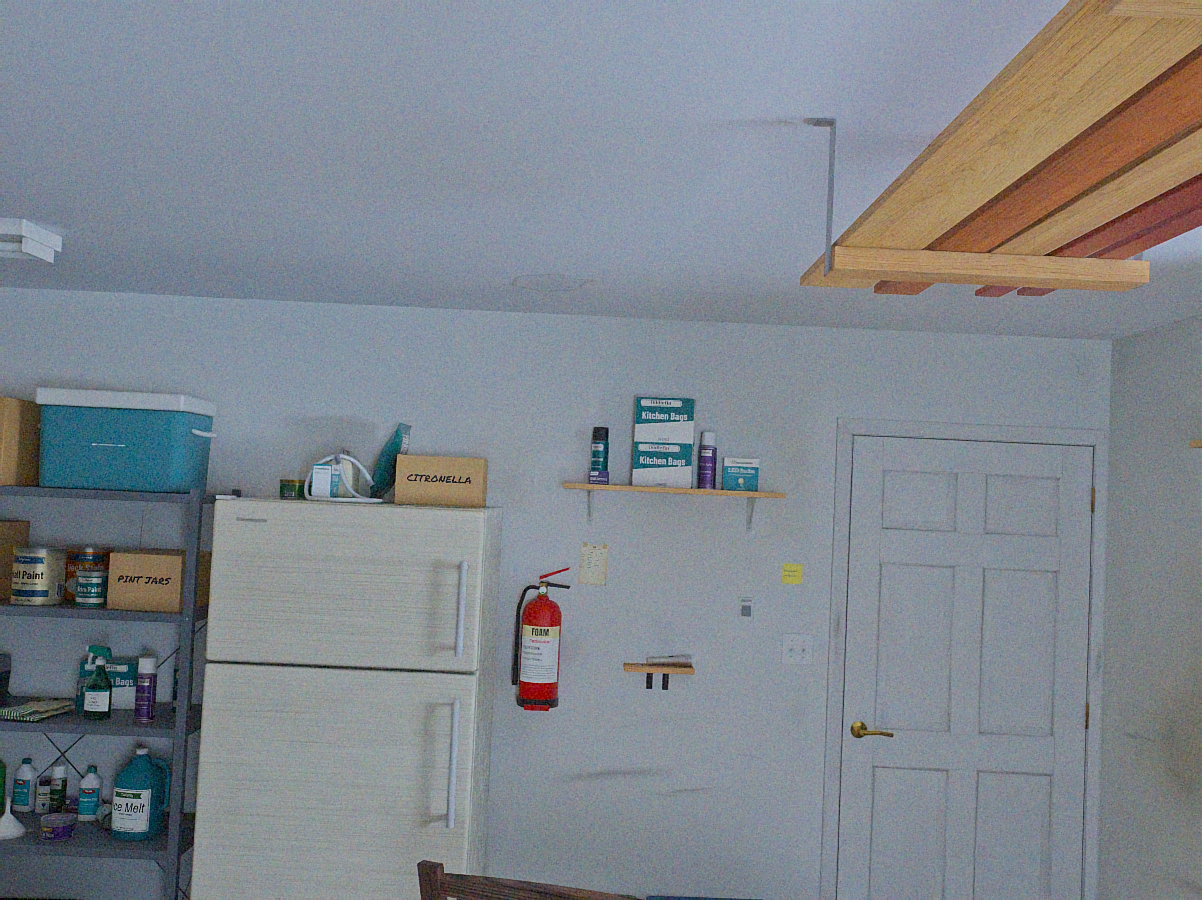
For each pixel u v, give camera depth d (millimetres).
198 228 3070
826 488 4240
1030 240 1821
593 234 2920
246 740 3412
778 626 4217
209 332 4243
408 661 3426
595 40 1669
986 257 1922
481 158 2293
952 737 4207
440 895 2660
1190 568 3640
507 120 2050
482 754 3784
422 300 4089
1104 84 1151
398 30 1667
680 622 4215
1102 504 4234
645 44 1676
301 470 4225
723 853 4181
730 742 4198
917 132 2012
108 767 4173
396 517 3444
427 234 3010
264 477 4223
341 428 4233
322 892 3395
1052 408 4261
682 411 4101
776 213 2621
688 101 1908
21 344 4235
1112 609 4165
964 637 4223
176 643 4194
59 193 2754
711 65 1745
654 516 4230
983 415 4257
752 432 4247
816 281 2237
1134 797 3937
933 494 4245
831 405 4254
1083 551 4240
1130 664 4009
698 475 4189
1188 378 3707
